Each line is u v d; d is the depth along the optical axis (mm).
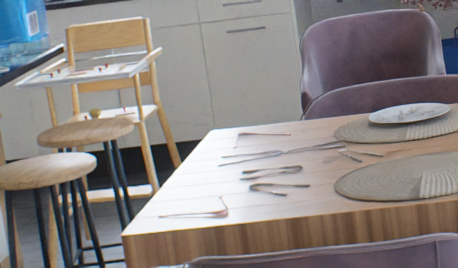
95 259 5285
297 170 3066
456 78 3828
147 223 2769
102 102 6616
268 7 6518
